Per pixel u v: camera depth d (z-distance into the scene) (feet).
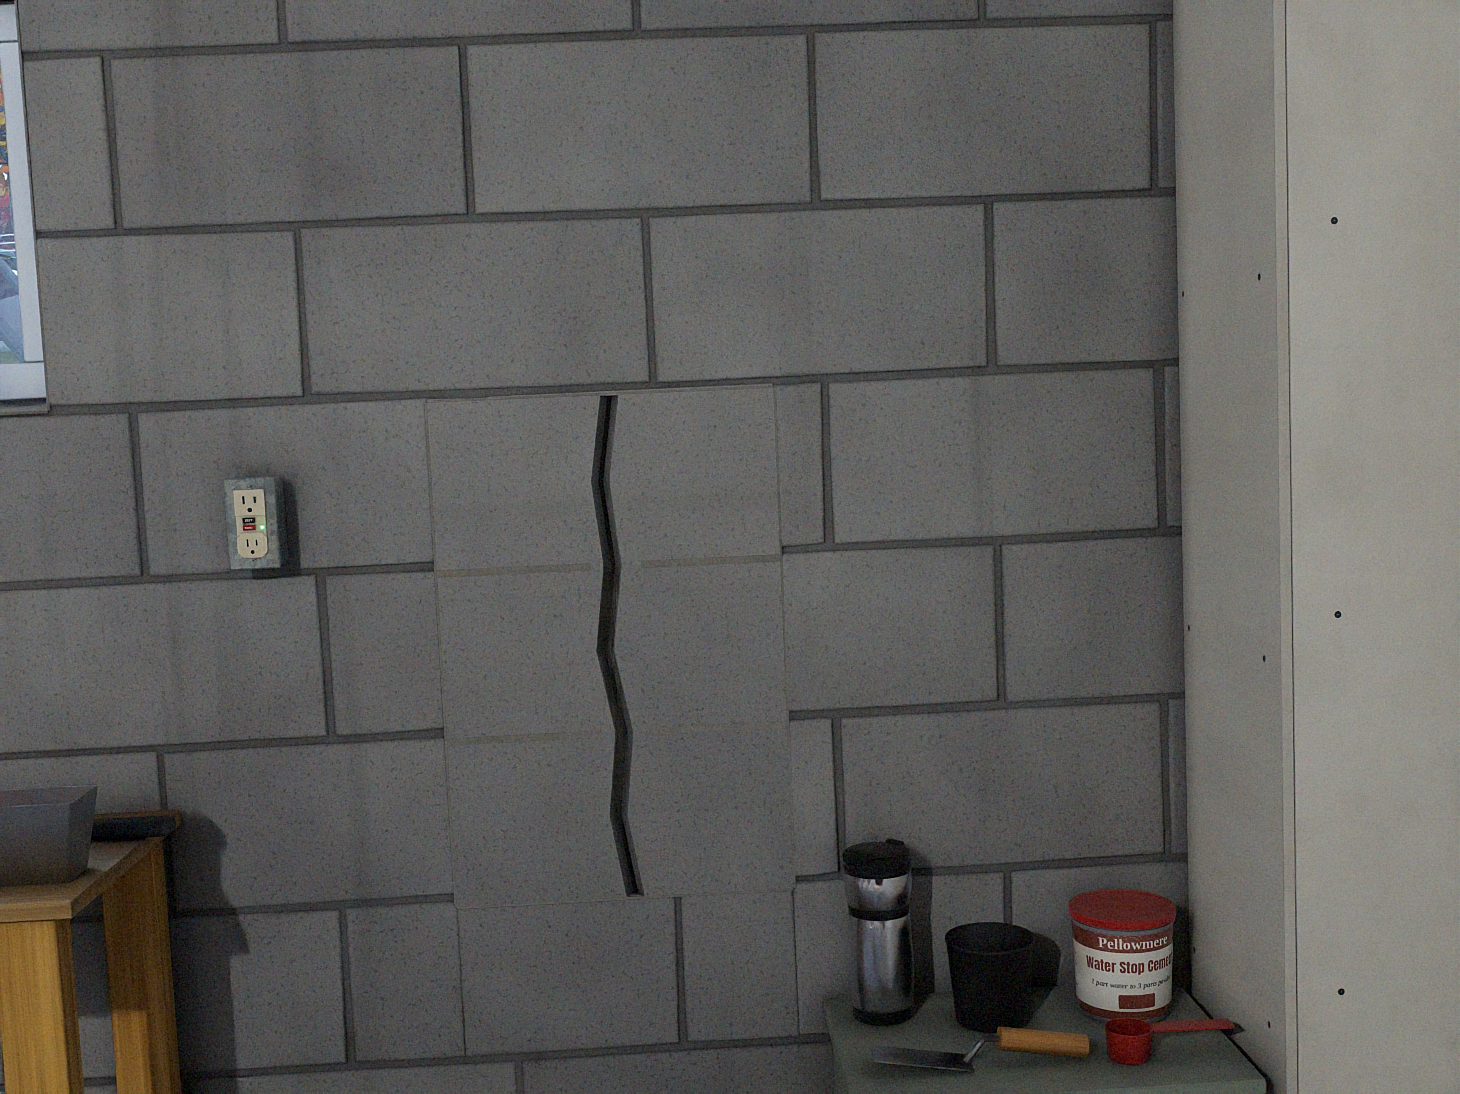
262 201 5.948
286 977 6.210
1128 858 6.343
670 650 6.165
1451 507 5.253
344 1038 6.245
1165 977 5.922
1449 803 5.341
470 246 6.002
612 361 6.065
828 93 6.011
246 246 5.961
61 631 6.051
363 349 6.016
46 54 5.882
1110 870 6.327
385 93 5.935
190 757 6.118
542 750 6.176
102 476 6.010
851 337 6.095
